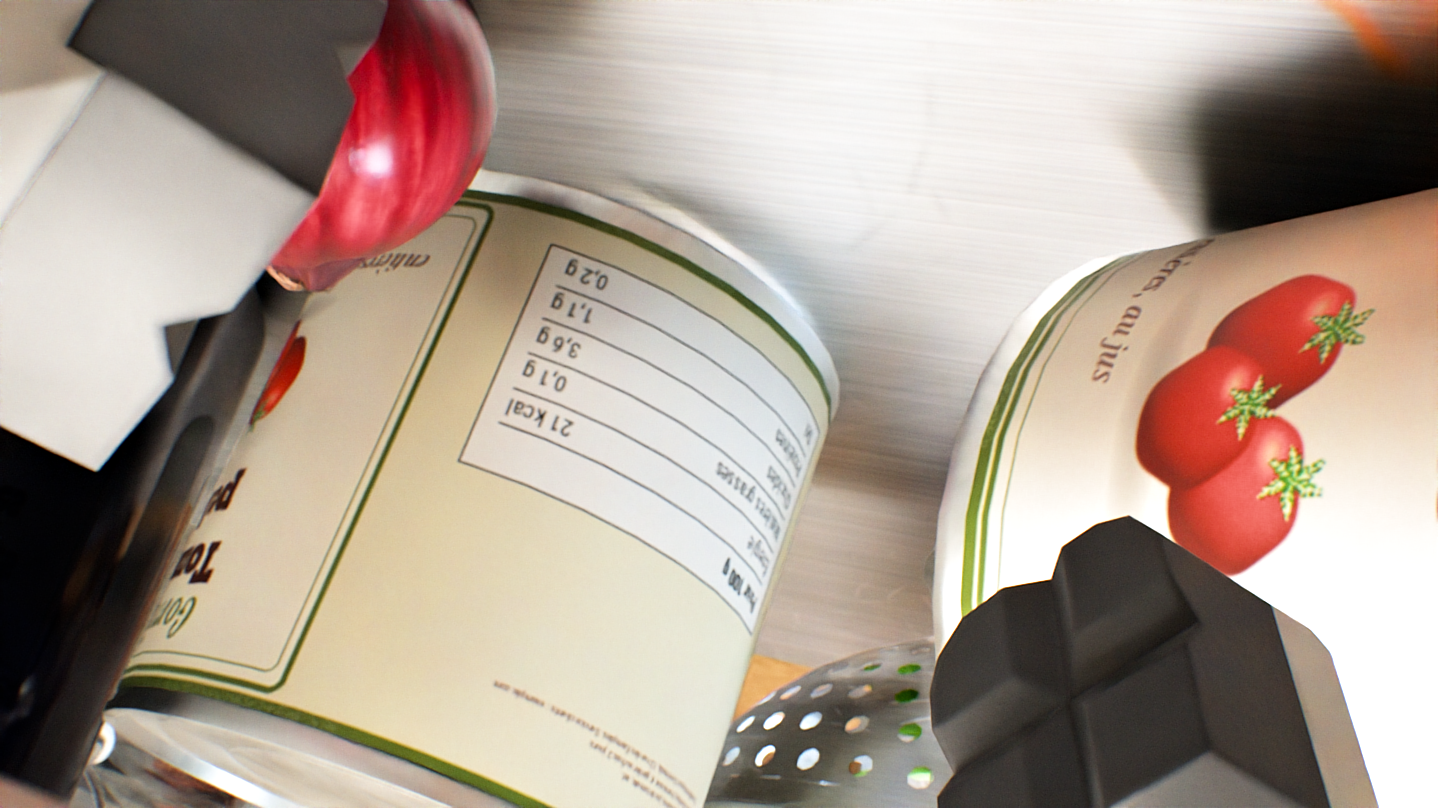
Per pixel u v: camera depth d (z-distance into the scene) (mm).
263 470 418
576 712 392
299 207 59
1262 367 266
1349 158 325
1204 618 87
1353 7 288
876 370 469
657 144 400
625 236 429
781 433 450
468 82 336
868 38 339
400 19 324
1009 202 375
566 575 398
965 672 96
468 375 411
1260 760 81
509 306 418
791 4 337
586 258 425
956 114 352
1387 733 236
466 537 394
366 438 407
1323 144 323
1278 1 294
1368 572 238
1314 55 303
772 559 456
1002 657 94
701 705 425
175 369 65
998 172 366
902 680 486
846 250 416
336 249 341
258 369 632
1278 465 254
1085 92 332
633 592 407
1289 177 336
